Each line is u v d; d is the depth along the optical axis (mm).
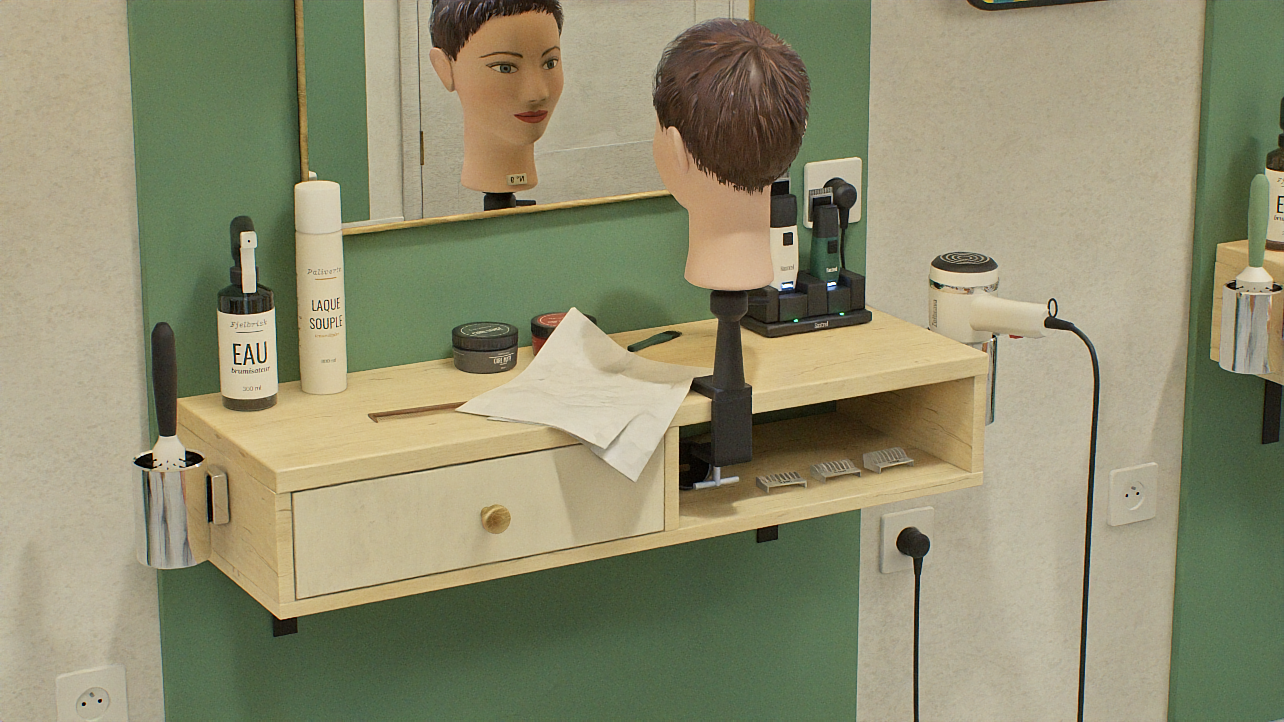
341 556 2900
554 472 3005
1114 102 3672
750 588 3544
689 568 3490
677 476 3088
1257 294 3607
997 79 3568
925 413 3363
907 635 3717
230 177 3057
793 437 3434
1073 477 3795
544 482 3001
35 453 3044
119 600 3136
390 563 2931
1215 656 3984
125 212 3028
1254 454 3925
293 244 3114
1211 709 4006
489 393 3085
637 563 3449
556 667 3427
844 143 3450
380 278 3178
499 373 3181
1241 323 3623
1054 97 3621
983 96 3563
